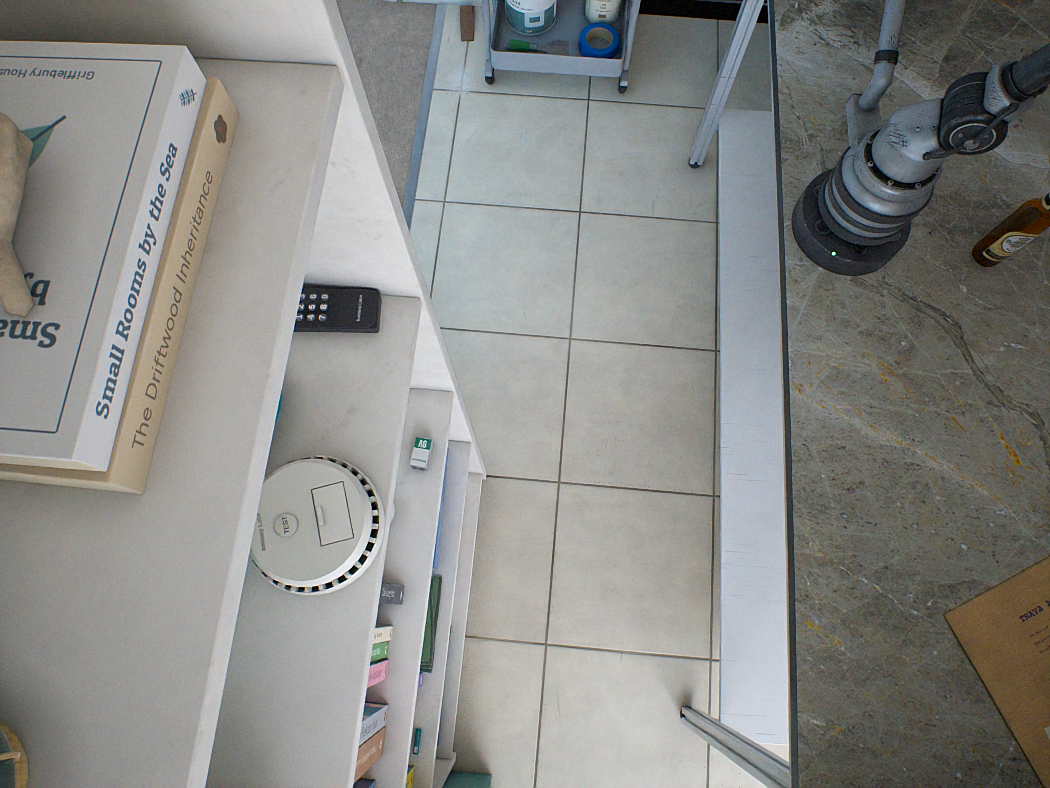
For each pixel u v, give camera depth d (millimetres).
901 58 1242
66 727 326
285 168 415
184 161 379
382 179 558
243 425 369
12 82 365
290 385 740
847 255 1075
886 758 912
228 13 404
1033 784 899
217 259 398
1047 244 1130
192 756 323
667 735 1662
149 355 354
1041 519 1000
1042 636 949
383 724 938
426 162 2134
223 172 413
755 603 1528
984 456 1029
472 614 1748
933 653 949
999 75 788
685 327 1967
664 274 2015
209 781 630
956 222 1143
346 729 642
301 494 668
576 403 1905
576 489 1837
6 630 340
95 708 329
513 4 2047
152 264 356
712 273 2015
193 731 326
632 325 1970
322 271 728
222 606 343
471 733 1668
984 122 818
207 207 399
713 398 1905
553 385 1921
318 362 747
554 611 1748
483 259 2035
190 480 361
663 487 1836
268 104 429
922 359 1074
